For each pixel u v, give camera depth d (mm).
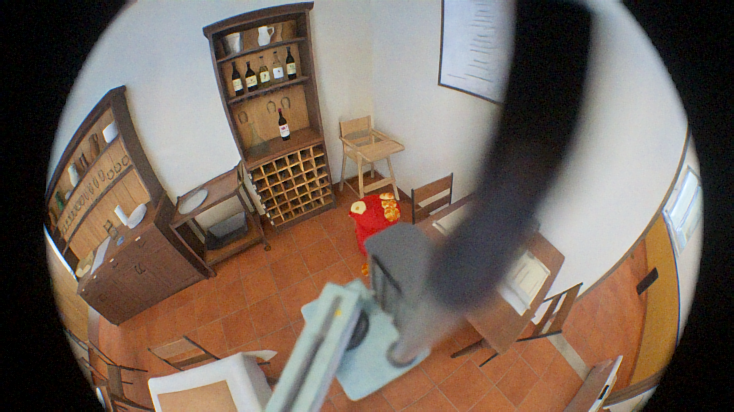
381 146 1813
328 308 456
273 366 1155
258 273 1731
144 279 1071
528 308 718
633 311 852
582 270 804
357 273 1747
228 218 1806
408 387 1079
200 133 1260
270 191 1728
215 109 1230
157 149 1031
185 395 389
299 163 1727
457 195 1652
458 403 945
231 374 546
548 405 699
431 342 212
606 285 1287
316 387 323
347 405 991
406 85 1547
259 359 1178
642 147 273
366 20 1370
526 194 51
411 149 1916
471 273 87
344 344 440
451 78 1146
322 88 1683
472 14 707
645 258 1235
